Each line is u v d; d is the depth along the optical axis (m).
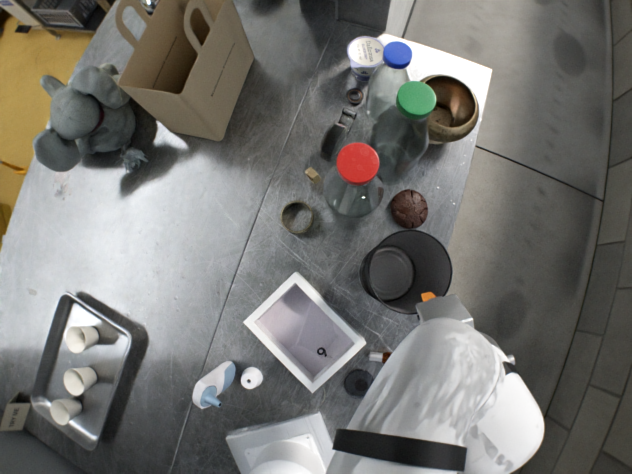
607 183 1.507
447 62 0.644
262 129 0.648
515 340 1.466
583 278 1.476
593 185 1.528
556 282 1.485
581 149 1.555
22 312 0.637
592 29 1.640
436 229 0.605
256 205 0.630
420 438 0.147
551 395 1.415
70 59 1.830
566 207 1.525
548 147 1.568
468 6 1.697
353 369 0.584
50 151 0.511
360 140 0.634
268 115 0.651
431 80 0.579
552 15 1.665
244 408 0.586
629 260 1.211
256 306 0.608
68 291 0.635
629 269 1.196
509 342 1.468
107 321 0.618
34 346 0.625
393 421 0.162
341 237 0.614
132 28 0.707
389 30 0.764
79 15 1.593
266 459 0.497
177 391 0.596
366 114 0.639
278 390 0.587
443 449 0.140
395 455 0.141
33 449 0.577
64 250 0.646
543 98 1.602
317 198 0.625
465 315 0.293
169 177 0.649
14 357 0.625
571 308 1.463
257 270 0.616
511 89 1.619
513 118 1.598
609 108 1.572
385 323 0.590
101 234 0.644
